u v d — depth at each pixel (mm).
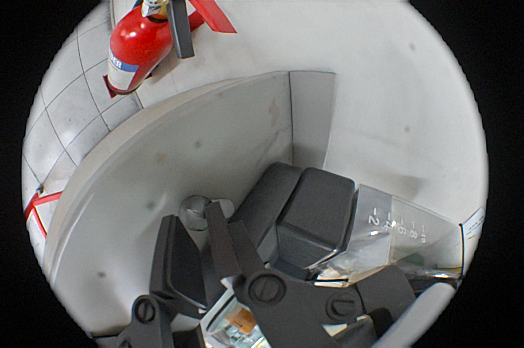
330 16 62
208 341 155
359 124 143
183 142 68
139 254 55
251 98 102
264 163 156
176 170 69
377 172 167
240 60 167
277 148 174
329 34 82
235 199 129
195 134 73
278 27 103
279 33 110
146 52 100
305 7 65
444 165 64
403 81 65
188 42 94
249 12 95
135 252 53
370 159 163
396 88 78
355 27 57
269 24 103
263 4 78
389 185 162
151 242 63
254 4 81
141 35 69
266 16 94
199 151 79
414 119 81
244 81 97
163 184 64
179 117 61
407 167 122
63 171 221
